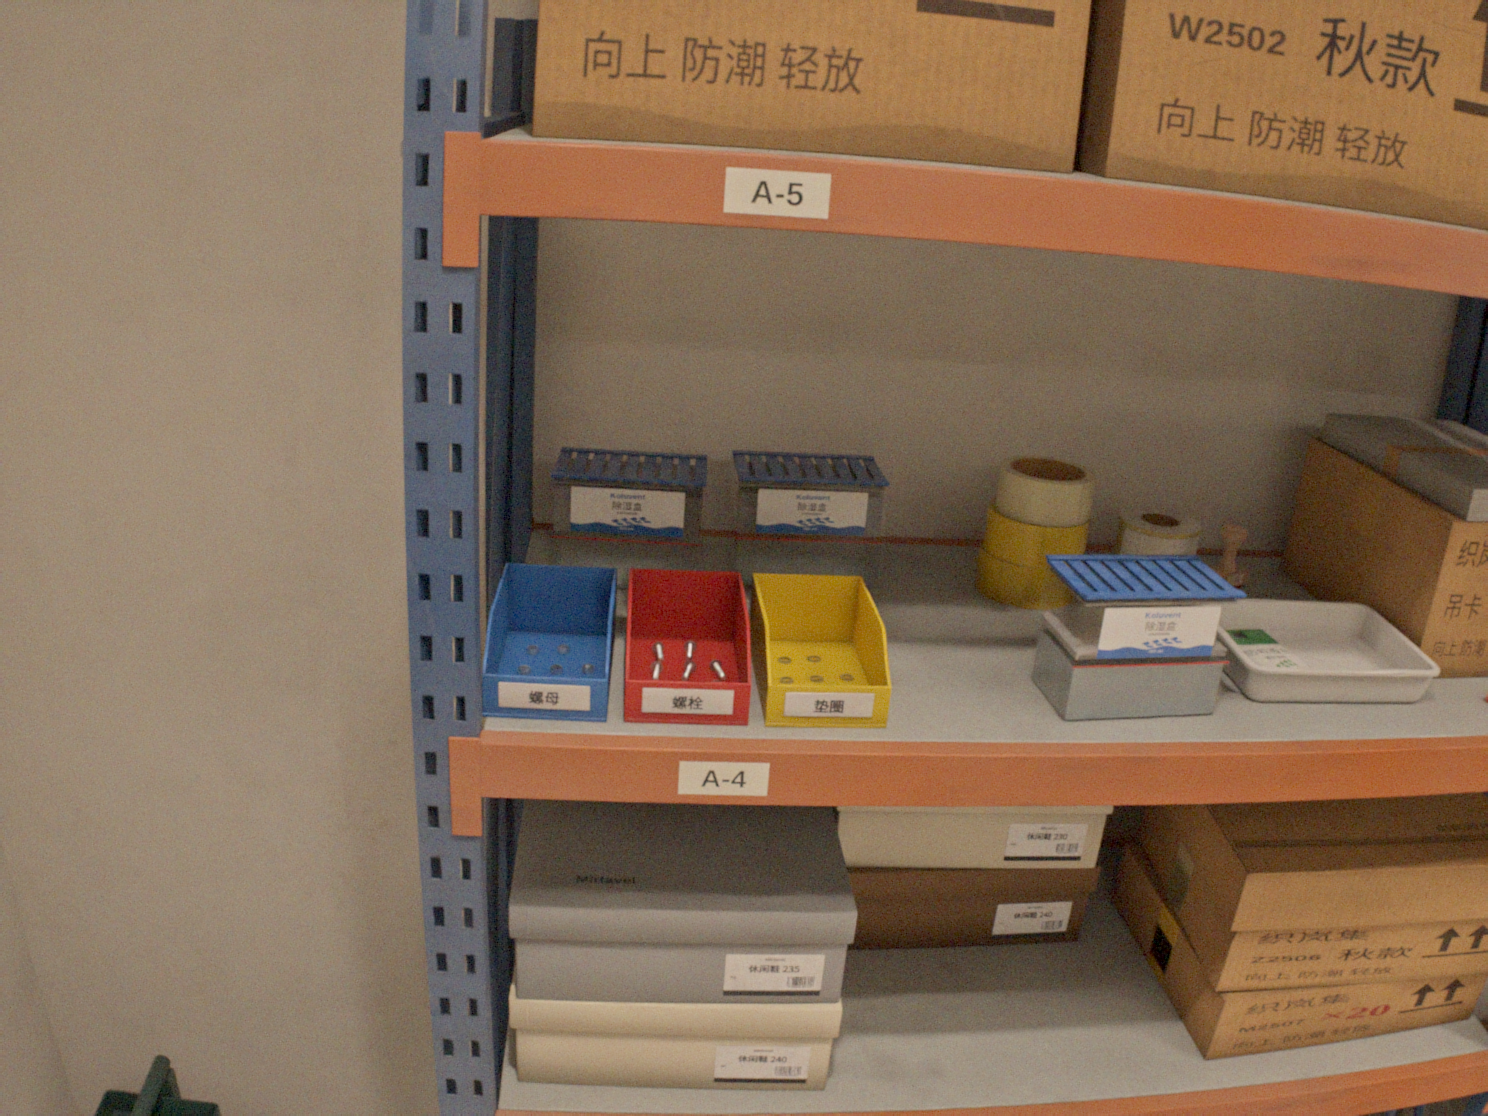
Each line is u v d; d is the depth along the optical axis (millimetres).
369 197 1304
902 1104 1157
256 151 1277
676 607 1140
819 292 1377
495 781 965
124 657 1463
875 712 1015
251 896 1593
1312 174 920
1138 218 851
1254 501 1502
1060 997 1318
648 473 1233
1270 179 920
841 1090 1172
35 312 1312
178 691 1484
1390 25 880
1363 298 1422
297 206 1301
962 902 1374
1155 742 1023
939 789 997
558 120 860
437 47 780
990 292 1390
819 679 1089
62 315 1316
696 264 1356
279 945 1623
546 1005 1112
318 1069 1705
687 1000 1122
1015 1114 1147
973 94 888
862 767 984
